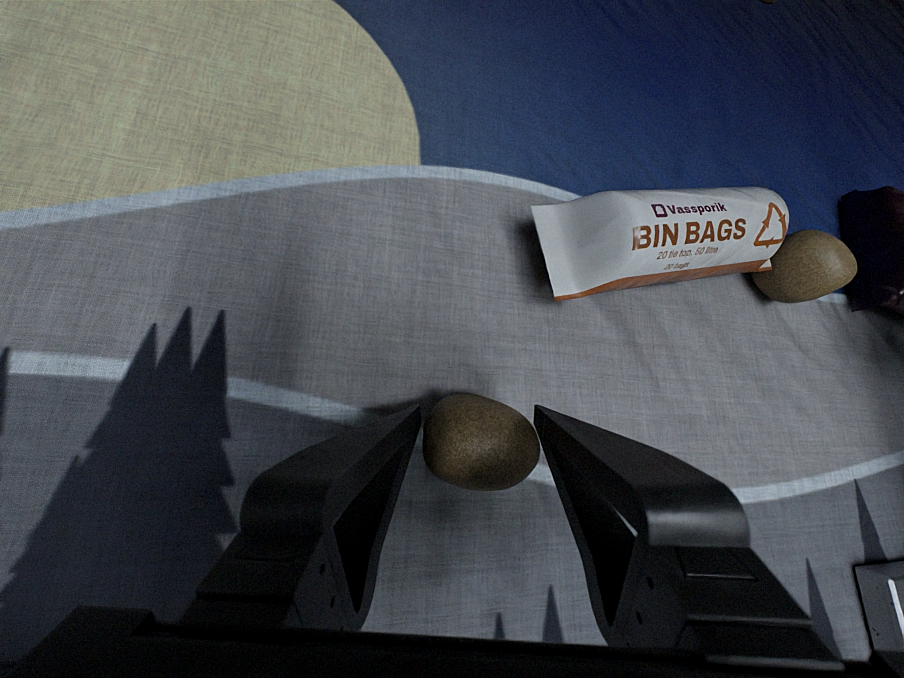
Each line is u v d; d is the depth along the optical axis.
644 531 0.062
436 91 0.206
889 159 0.337
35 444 0.119
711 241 0.161
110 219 0.142
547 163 0.215
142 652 0.050
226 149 0.163
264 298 0.151
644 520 0.062
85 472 0.121
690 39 0.295
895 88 0.382
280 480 0.071
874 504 0.218
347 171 0.177
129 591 0.116
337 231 0.167
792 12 0.360
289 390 0.145
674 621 0.054
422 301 0.170
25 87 0.146
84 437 0.123
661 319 0.209
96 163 0.146
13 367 0.123
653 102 0.259
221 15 0.180
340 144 0.180
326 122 0.181
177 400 0.133
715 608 0.051
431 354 0.165
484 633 0.142
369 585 0.092
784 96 0.313
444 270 0.178
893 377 0.254
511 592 0.148
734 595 0.053
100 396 0.127
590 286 0.163
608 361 0.191
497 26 0.234
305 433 0.142
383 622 0.133
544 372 0.179
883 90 0.372
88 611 0.056
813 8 0.376
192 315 0.142
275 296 0.152
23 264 0.131
